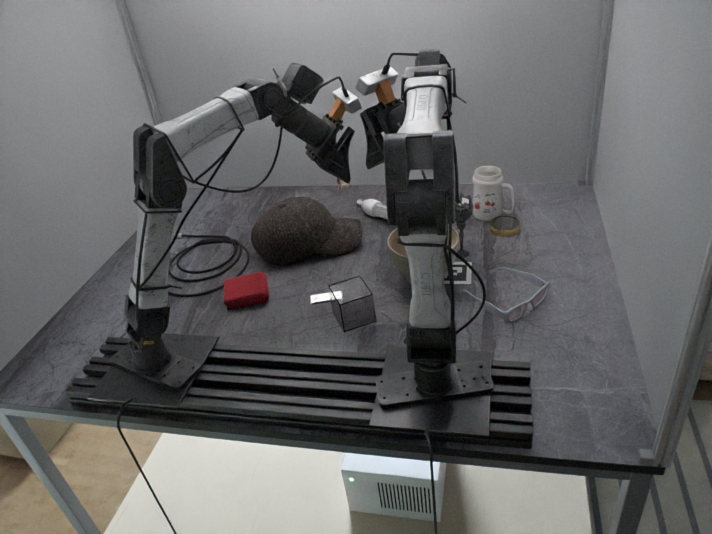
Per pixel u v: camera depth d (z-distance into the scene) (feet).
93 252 5.124
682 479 5.765
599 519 5.538
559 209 5.056
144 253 3.343
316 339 4.019
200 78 5.644
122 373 3.743
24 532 6.229
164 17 5.362
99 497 6.503
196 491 5.531
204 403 3.455
